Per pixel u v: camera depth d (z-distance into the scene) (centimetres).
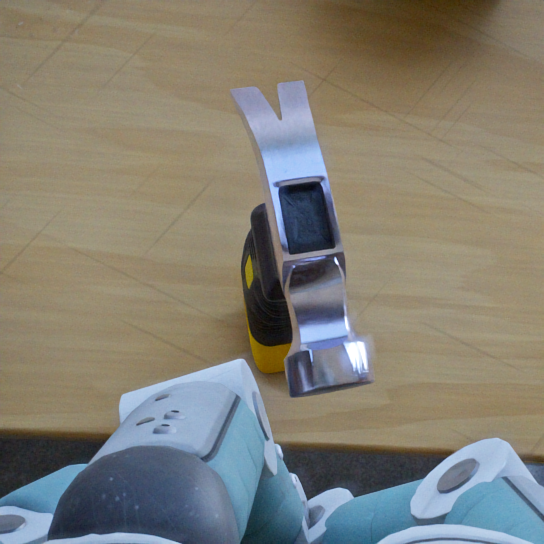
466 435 51.5
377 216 52.4
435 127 53.4
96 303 50.1
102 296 50.1
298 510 20.9
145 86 51.7
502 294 52.7
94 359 49.7
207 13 52.6
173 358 50.2
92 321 49.9
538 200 53.6
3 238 49.9
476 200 53.2
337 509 21.4
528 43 54.7
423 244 52.5
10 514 23.0
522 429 51.9
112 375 49.7
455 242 52.8
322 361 35.9
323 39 53.2
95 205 50.7
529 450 51.9
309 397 50.8
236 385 18.5
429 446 51.2
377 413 51.1
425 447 51.2
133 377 49.8
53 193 50.5
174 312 50.5
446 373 51.8
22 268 49.8
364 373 36.3
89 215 50.6
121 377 49.8
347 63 53.2
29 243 50.0
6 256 49.8
